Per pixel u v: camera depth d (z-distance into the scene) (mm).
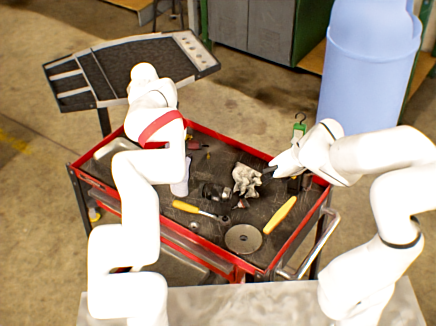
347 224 2810
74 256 2692
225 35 3779
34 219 2880
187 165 1672
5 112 3581
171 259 2489
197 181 1839
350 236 2751
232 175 1858
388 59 2596
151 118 1295
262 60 3995
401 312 1437
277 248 1621
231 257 1576
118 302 1133
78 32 4352
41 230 2822
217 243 1640
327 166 1284
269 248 1622
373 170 1040
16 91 3757
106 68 2625
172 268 2452
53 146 3317
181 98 3662
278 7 3382
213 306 1461
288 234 1660
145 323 1178
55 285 2569
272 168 1473
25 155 3261
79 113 3559
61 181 3089
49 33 4347
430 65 3607
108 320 1437
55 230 2820
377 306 1188
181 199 1779
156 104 1414
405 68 2694
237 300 1473
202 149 1961
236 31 3696
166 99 1456
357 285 1032
